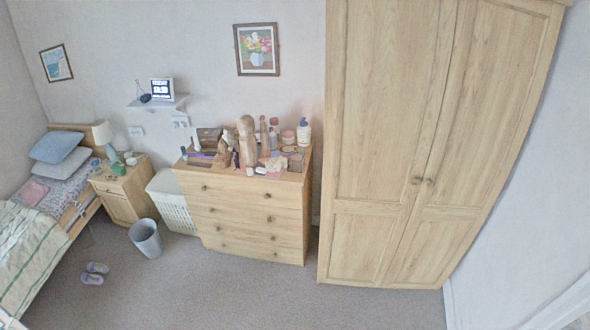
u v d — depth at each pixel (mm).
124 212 2086
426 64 875
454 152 1058
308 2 1322
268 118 1809
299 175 1507
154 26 1518
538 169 890
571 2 545
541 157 872
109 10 1464
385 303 1718
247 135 1451
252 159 1545
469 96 902
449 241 1385
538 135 898
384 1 778
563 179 721
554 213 753
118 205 2044
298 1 1327
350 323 1623
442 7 734
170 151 2149
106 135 1895
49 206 1677
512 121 908
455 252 1427
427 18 777
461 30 762
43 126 2199
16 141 1866
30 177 2070
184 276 1925
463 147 1035
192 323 1619
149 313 1643
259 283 1899
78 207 1836
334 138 1126
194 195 1705
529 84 796
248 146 1490
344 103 1034
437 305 1646
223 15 1433
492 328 999
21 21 1551
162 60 1665
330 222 1428
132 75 1769
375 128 1072
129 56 1675
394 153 1122
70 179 1953
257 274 1961
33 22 1552
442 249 1434
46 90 2002
